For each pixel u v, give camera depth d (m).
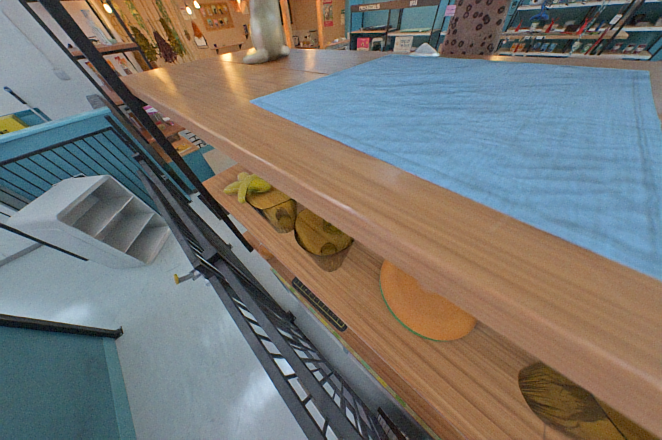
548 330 0.063
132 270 1.908
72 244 1.506
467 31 0.331
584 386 0.067
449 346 0.330
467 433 0.263
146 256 1.942
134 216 2.007
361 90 0.236
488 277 0.072
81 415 1.000
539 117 0.153
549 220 0.086
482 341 0.331
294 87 0.269
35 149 1.493
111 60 2.236
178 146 2.480
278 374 0.440
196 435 1.112
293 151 0.149
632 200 0.090
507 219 0.090
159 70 0.477
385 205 0.102
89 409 1.046
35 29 1.819
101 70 0.377
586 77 0.207
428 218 0.094
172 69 0.472
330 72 0.319
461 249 0.081
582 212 0.087
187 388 1.258
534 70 0.237
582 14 2.937
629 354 0.055
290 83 0.291
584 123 0.141
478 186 0.104
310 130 0.172
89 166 1.751
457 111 0.172
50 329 1.166
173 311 1.603
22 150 1.452
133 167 1.990
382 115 0.178
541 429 0.261
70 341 1.223
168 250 2.042
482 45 0.329
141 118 0.451
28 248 2.162
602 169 0.106
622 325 0.059
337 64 0.359
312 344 1.309
